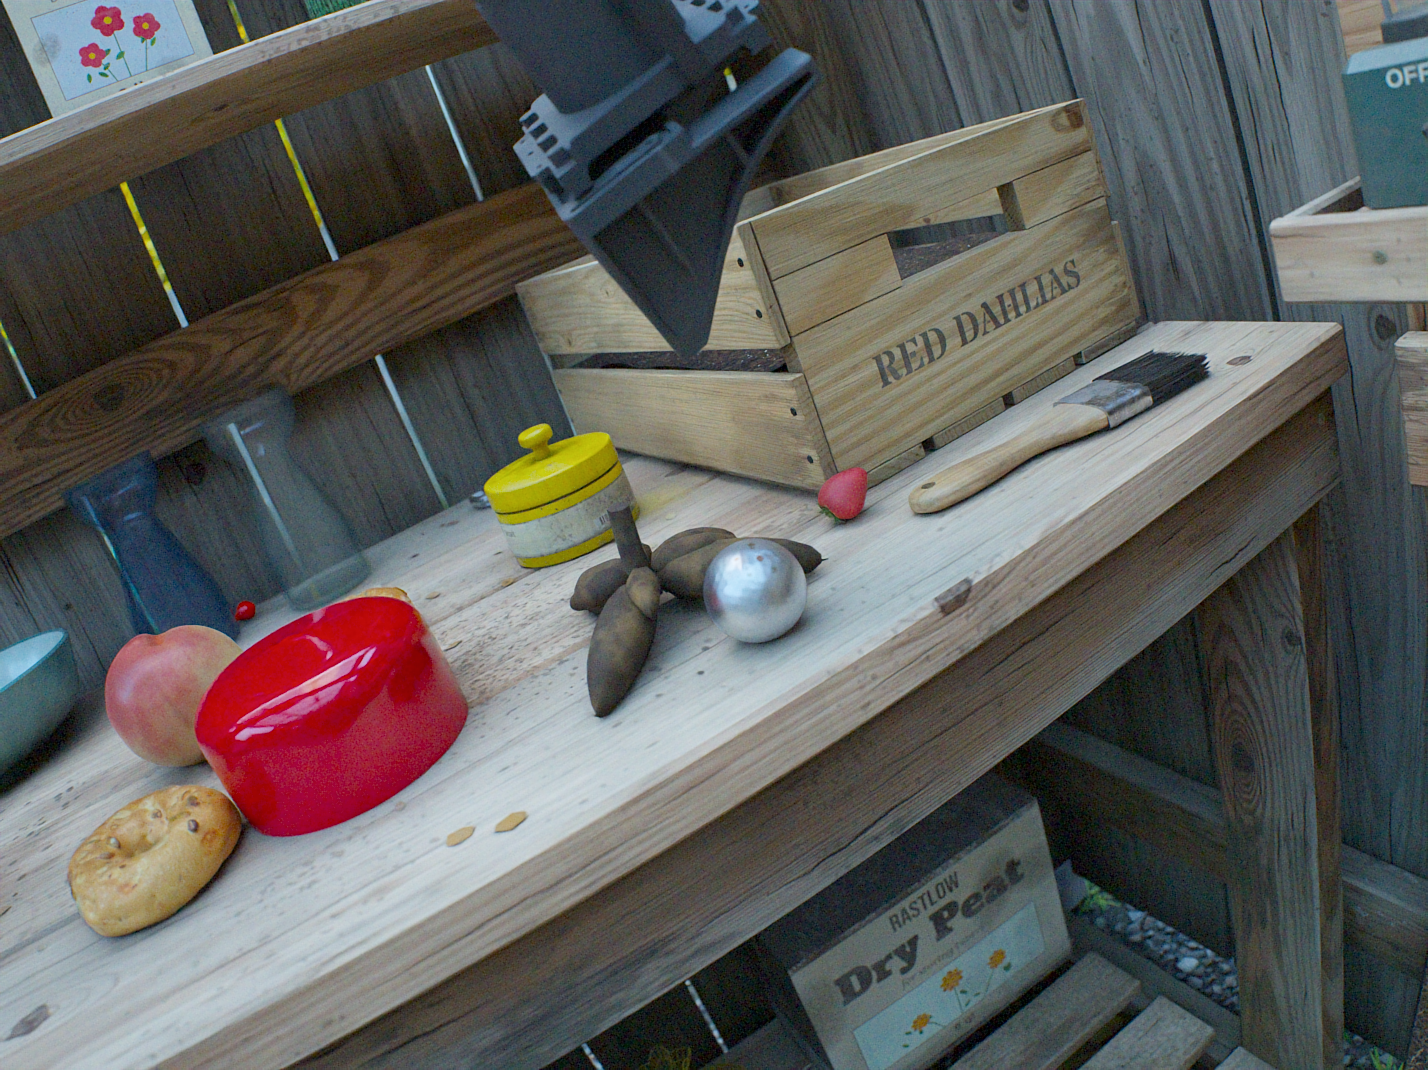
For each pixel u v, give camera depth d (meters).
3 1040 0.307
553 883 0.329
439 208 0.841
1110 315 0.587
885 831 0.403
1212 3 0.545
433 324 0.821
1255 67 0.543
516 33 0.305
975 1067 0.904
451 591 0.622
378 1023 0.318
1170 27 0.581
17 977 0.346
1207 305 0.668
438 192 0.839
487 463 0.898
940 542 0.430
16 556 0.727
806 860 0.387
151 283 0.745
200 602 0.729
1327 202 0.346
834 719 0.370
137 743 0.467
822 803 0.386
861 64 0.871
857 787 0.393
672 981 0.369
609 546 0.590
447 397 0.872
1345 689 0.698
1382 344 0.554
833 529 0.489
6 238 0.687
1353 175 0.520
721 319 0.523
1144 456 0.431
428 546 0.750
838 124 0.903
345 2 0.637
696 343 0.380
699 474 0.661
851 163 0.774
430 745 0.405
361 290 0.790
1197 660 0.852
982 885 0.904
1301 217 0.331
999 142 0.529
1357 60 0.305
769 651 0.395
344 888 0.337
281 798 0.378
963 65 0.763
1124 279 0.589
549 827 0.332
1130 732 0.982
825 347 0.496
